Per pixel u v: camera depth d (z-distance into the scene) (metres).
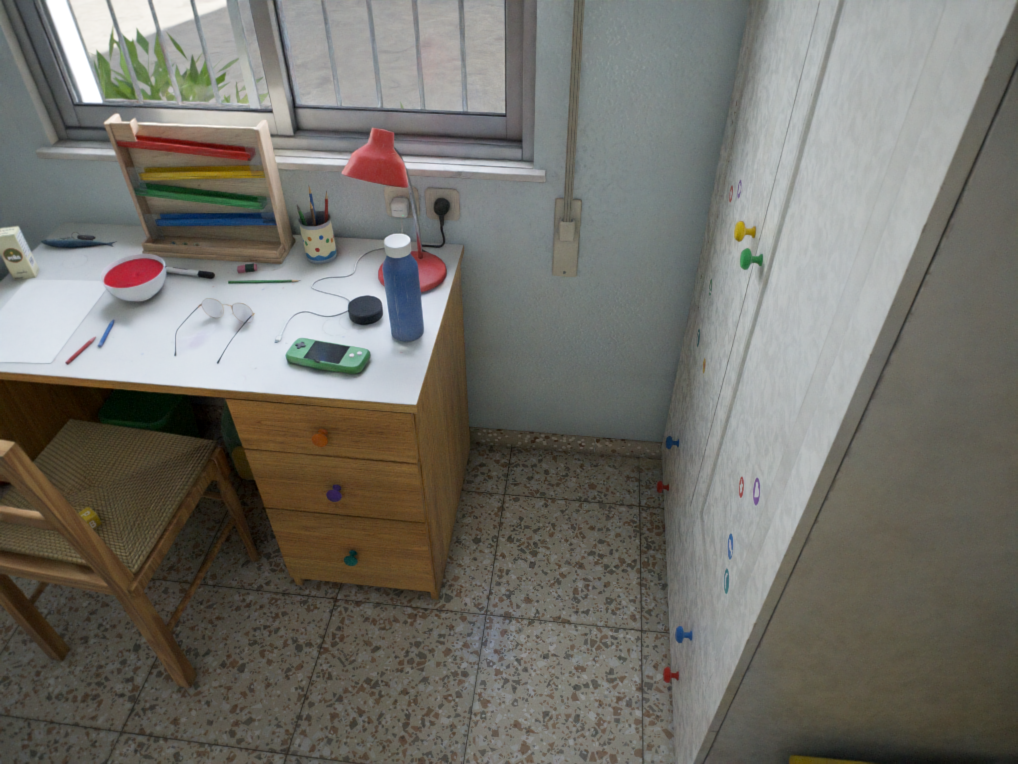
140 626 1.584
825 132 0.896
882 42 0.732
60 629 1.892
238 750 1.675
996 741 1.204
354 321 1.629
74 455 1.715
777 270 1.073
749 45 1.392
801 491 0.883
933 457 0.786
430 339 1.592
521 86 1.665
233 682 1.793
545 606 1.947
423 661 1.835
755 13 1.354
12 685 1.781
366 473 1.607
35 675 1.801
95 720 1.722
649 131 1.632
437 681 1.797
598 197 1.753
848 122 0.817
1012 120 0.545
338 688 1.783
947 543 0.879
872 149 0.741
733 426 1.287
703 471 1.531
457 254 1.835
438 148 1.748
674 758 1.663
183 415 2.204
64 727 1.709
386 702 1.758
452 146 1.741
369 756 1.667
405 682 1.795
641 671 1.815
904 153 0.672
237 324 1.631
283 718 1.729
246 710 1.743
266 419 1.526
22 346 1.574
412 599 1.962
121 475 1.672
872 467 0.807
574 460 2.321
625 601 1.957
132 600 1.508
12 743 1.680
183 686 1.781
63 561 1.525
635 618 1.921
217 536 2.108
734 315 1.343
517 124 1.725
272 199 1.729
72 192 1.908
